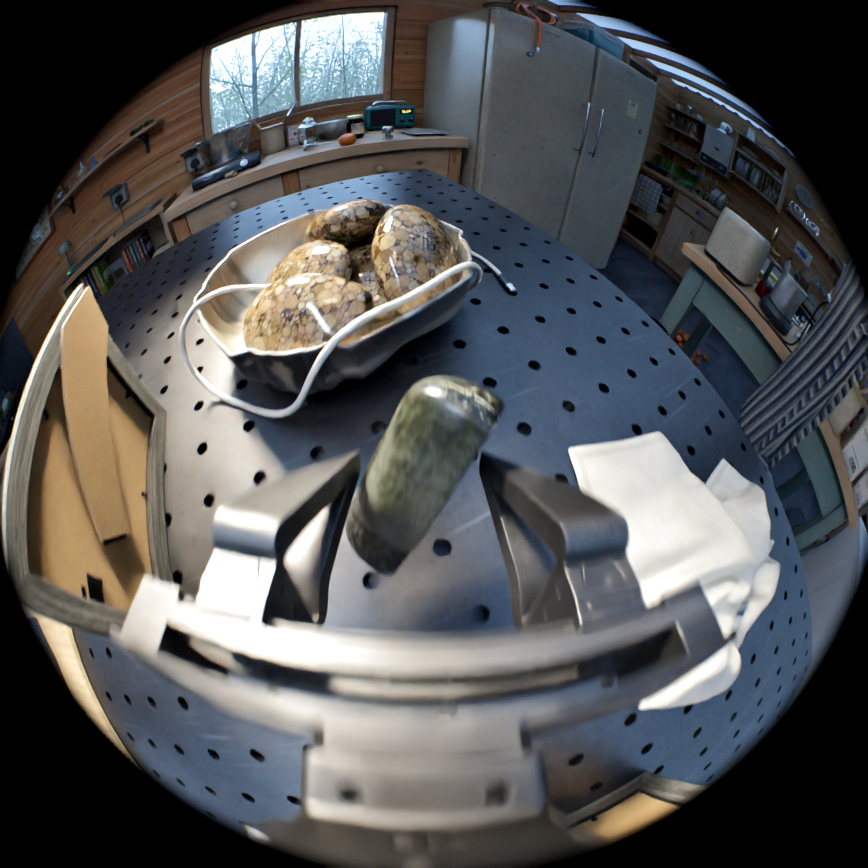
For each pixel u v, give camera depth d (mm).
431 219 253
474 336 307
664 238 2042
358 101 997
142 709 90
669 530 198
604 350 311
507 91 742
